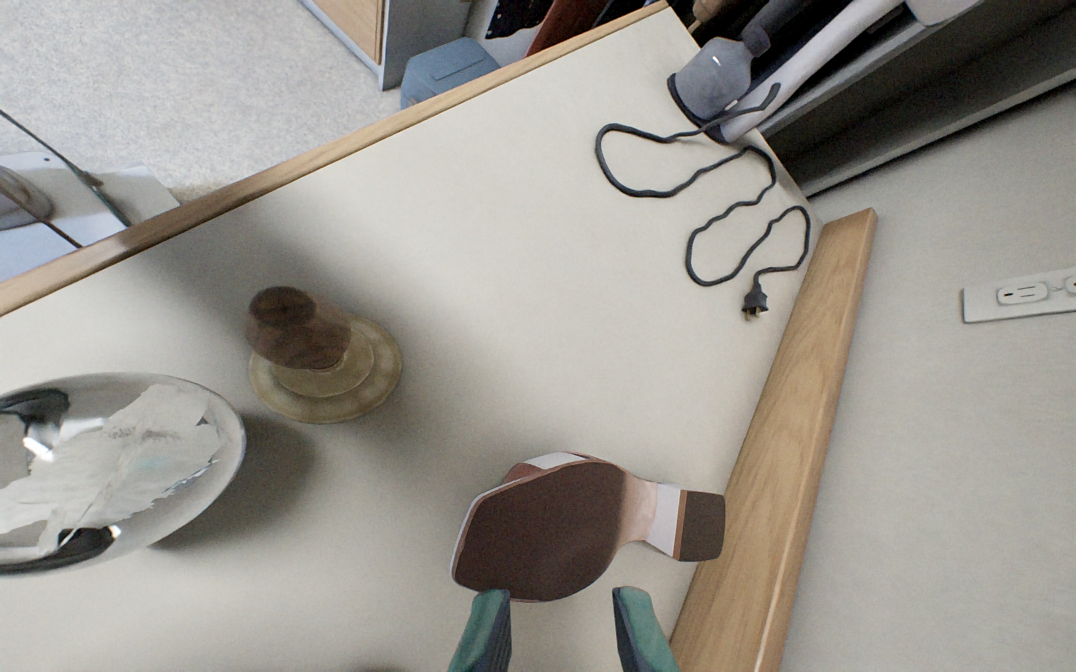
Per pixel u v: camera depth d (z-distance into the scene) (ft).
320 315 0.265
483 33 4.095
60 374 0.522
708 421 1.222
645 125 1.394
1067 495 0.745
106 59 2.852
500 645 0.353
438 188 0.890
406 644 0.665
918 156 2.139
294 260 0.701
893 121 2.519
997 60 2.185
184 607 0.536
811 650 0.823
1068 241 1.149
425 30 3.687
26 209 1.157
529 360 0.920
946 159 1.928
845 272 1.633
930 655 0.705
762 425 1.289
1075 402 0.846
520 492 0.589
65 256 0.549
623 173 1.266
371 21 3.268
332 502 0.652
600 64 1.329
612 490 0.710
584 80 1.263
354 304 0.739
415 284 0.811
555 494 0.621
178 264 0.613
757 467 1.174
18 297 0.517
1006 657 0.647
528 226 1.006
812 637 0.838
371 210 0.796
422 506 0.726
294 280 0.694
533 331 0.944
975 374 1.034
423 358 0.787
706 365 1.279
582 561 0.639
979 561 0.756
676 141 1.483
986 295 1.178
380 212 0.805
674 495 0.890
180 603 0.535
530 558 0.574
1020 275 1.169
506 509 0.568
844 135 2.957
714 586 0.984
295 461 0.638
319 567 0.624
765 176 1.839
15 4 2.655
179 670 0.521
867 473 1.024
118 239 0.582
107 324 0.556
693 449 1.157
